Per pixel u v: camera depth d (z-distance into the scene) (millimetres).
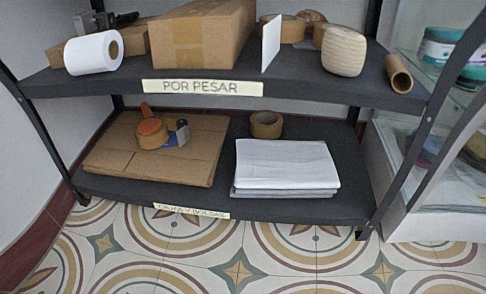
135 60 457
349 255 607
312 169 631
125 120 845
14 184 484
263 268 596
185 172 654
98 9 672
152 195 635
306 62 426
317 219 587
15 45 466
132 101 963
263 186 598
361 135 929
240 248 642
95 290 509
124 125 821
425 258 562
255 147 696
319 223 597
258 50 470
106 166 668
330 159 661
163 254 620
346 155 749
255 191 607
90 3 633
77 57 374
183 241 654
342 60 356
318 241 650
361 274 558
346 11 641
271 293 542
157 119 738
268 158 664
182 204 616
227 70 393
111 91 415
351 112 842
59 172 650
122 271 566
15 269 493
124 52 476
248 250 637
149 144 702
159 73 395
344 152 759
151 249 628
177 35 365
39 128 503
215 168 703
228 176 689
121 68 430
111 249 614
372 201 610
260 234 674
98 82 403
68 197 688
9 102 462
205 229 686
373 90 355
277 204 616
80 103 736
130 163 678
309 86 370
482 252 568
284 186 597
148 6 696
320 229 679
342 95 371
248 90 388
